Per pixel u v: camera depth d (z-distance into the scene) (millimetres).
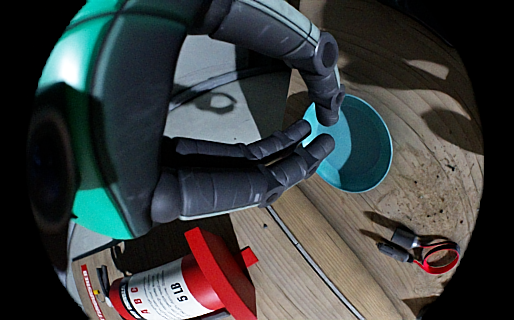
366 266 185
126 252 205
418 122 66
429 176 63
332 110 71
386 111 99
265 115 615
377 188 143
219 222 301
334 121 83
